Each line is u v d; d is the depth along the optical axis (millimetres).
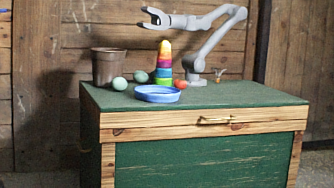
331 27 2555
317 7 2484
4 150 2071
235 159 1664
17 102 2027
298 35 2474
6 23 1948
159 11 1726
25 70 2010
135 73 1869
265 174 1738
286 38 2446
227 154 1645
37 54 2015
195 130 1560
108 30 2140
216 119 1529
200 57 1872
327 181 2243
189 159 1586
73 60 2107
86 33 2102
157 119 1494
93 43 2126
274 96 1785
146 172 1532
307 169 2417
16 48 1971
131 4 2154
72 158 2214
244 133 1643
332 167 2463
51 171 2163
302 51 2510
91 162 1639
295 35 2466
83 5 2066
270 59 2436
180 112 1521
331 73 2632
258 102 1645
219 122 1590
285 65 2489
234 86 1960
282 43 2443
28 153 2100
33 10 1963
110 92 1656
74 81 2133
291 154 1759
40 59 2025
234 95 1752
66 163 2208
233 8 1986
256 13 2408
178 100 1592
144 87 1672
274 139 1715
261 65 2413
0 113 2027
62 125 2158
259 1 2399
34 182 2009
